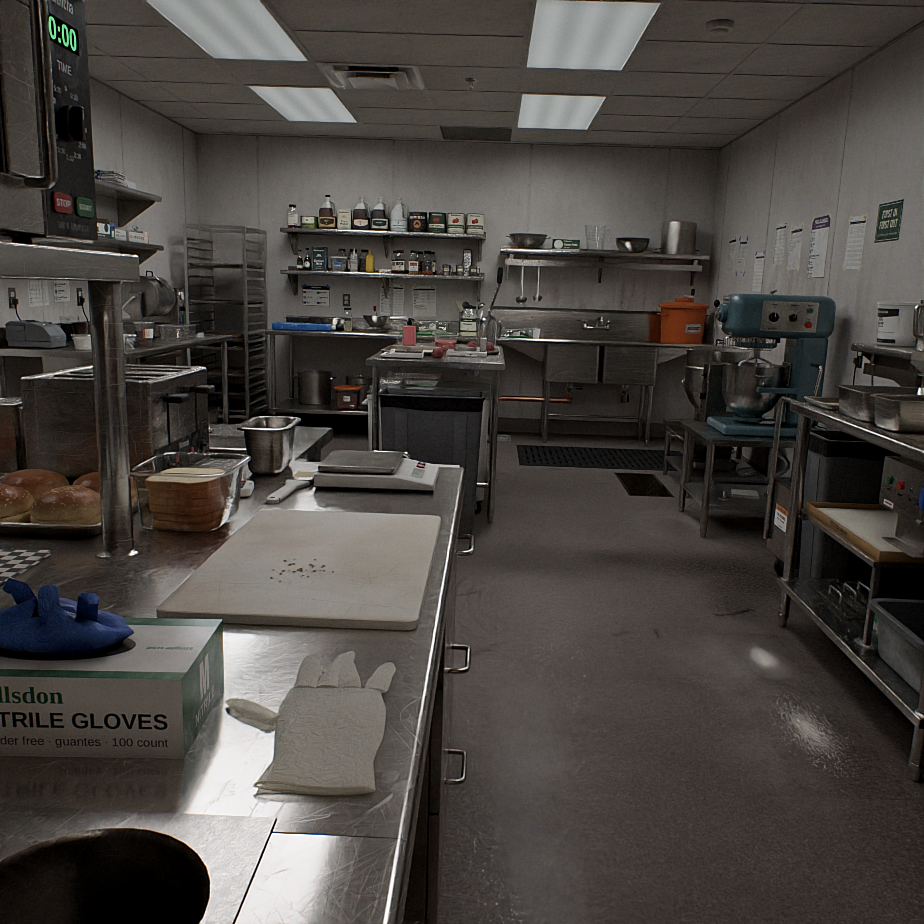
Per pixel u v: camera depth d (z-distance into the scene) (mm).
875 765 2395
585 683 2839
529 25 4105
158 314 5835
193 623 781
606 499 5401
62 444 1474
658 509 5192
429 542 1247
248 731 729
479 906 1795
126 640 739
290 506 1471
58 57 990
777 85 5084
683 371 7744
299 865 563
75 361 4608
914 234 3888
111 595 1031
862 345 3717
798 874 1929
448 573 1161
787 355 4718
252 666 853
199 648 728
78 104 1041
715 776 2313
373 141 7406
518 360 7762
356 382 7483
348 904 529
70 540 1240
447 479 1722
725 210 7100
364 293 7674
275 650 892
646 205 7457
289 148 7436
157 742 681
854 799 2228
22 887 566
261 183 7502
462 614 3406
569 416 7675
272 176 7488
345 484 1599
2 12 876
